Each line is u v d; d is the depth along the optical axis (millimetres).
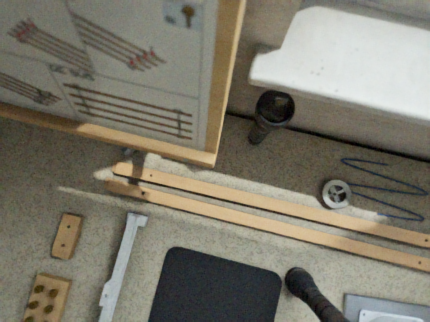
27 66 264
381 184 602
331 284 578
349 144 613
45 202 602
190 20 181
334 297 575
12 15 213
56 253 572
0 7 208
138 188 584
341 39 331
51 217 598
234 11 169
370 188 601
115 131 333
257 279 576
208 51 199
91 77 256
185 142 320
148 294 577
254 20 291
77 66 247
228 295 572
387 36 332
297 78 326
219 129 282
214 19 176
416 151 581
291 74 326
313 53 329
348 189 586
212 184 584
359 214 595
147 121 300
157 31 194
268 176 606
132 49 214
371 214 595
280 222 574
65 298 569
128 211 598
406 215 594
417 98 322
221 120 268
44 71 265
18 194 604
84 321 572
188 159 327
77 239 589
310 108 492
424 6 321
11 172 610
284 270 582
